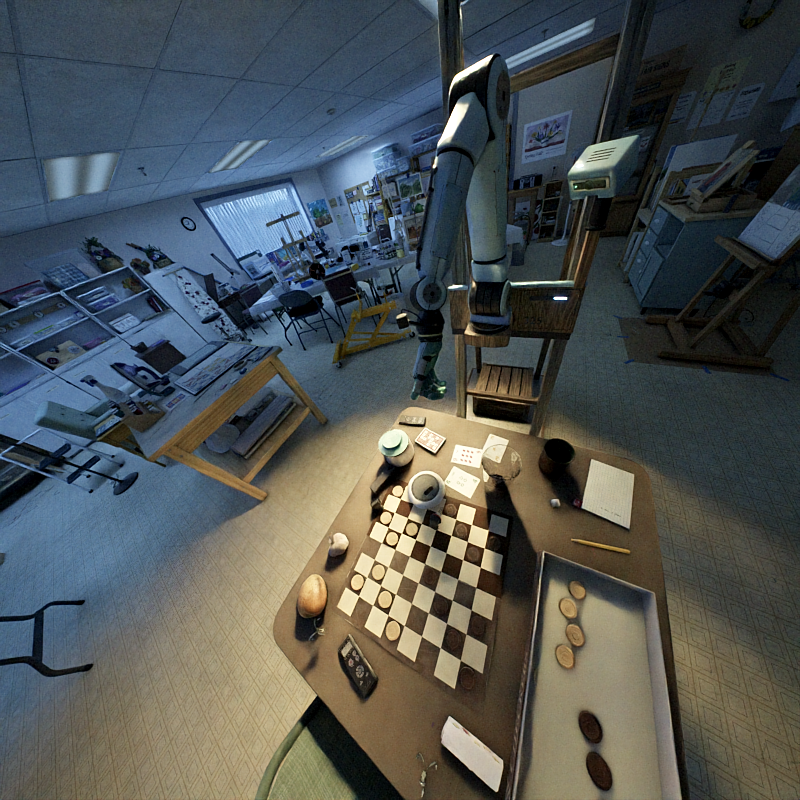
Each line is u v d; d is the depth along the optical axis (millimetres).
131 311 3138
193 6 885
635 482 505
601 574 390
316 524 1349
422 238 417
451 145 350
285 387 2534
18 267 2264
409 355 2355
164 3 832
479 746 302
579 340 1911
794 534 789
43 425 1647
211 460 1592
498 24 1704
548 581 425
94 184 1973
